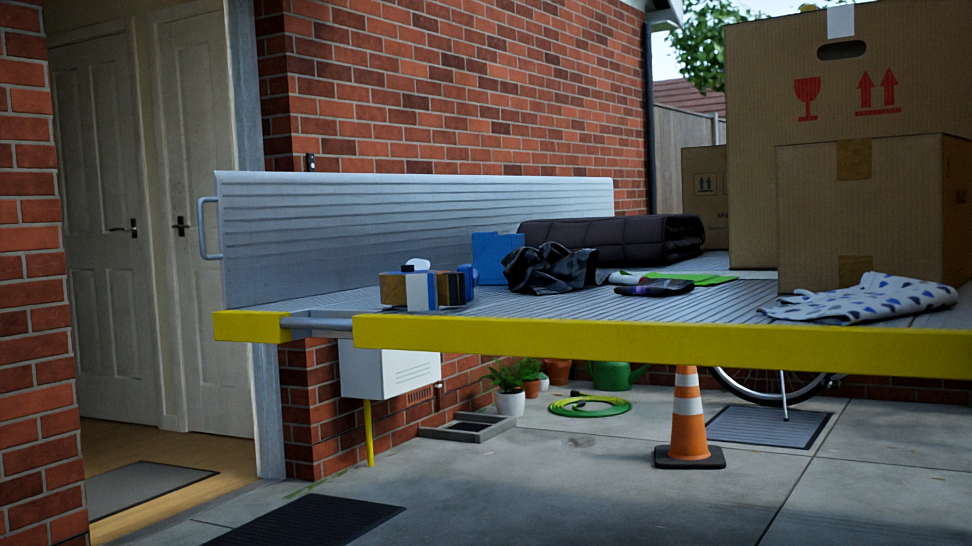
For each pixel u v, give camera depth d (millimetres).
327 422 3393
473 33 4358
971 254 1403
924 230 1187
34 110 2353
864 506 2799
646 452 3517
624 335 1086
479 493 3111
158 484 3387
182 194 4098
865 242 1234
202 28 3927
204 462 3685
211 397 4130
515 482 3216
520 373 4236
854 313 983
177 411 4240
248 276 1547
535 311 1264
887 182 1209
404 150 3842
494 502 3008
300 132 3262
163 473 3533
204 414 4166
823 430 3715
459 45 4243
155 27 4078
